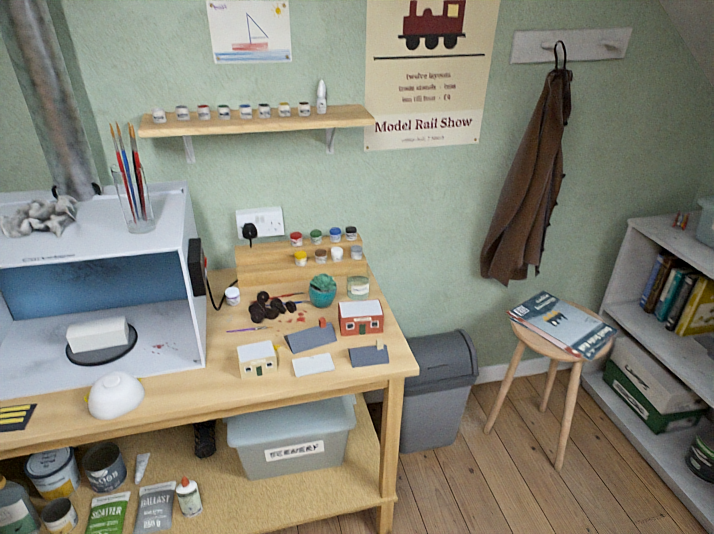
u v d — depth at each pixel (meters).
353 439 1.825
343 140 1.585
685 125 1.881
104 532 1.513
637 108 1.792
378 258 1.857
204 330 1.385
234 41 1.364
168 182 1.405
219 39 1.353
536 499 1.883
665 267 1.969
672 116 1.846
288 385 1.254
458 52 1.528
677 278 1.931
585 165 1.866
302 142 1.556
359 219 1.749
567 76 1.506
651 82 1.750
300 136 1.544
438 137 1.658
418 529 1.777
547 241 2.016
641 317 2.062
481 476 1.957
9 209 1.245
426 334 2.124
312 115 1.423
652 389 2.030
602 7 1.569
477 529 1.783
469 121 1.656
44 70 1.128
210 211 1.600
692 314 1.904
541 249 1.781
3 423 1.146
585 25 1.585
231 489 1.655
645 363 2.074
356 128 1.575
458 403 1.919
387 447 1.501
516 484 1.933
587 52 1.614
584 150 1.830
